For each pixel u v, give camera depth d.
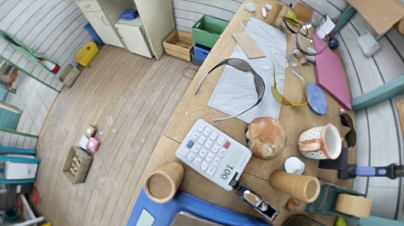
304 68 0.360
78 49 1.238
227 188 0.215
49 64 0.809
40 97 1.139
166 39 1.282
